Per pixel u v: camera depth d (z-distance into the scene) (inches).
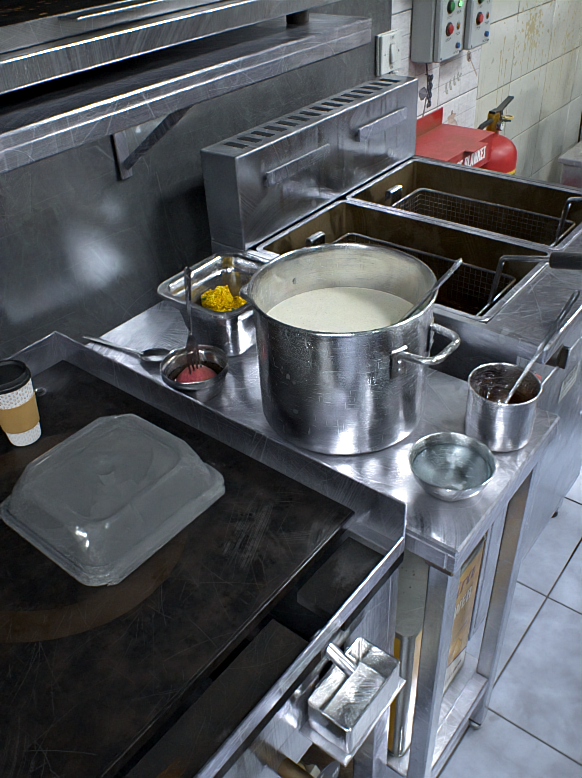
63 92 25.32
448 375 40.81
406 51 68.67
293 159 50.47
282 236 51.69
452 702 49.55
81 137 23.77
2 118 23.01
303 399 34.12
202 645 27.48
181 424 38.47
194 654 27.18
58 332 43.20
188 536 32.02
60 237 44.96
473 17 70.08
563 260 41.16
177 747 25.44
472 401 34.84
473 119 84.89
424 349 34.37
